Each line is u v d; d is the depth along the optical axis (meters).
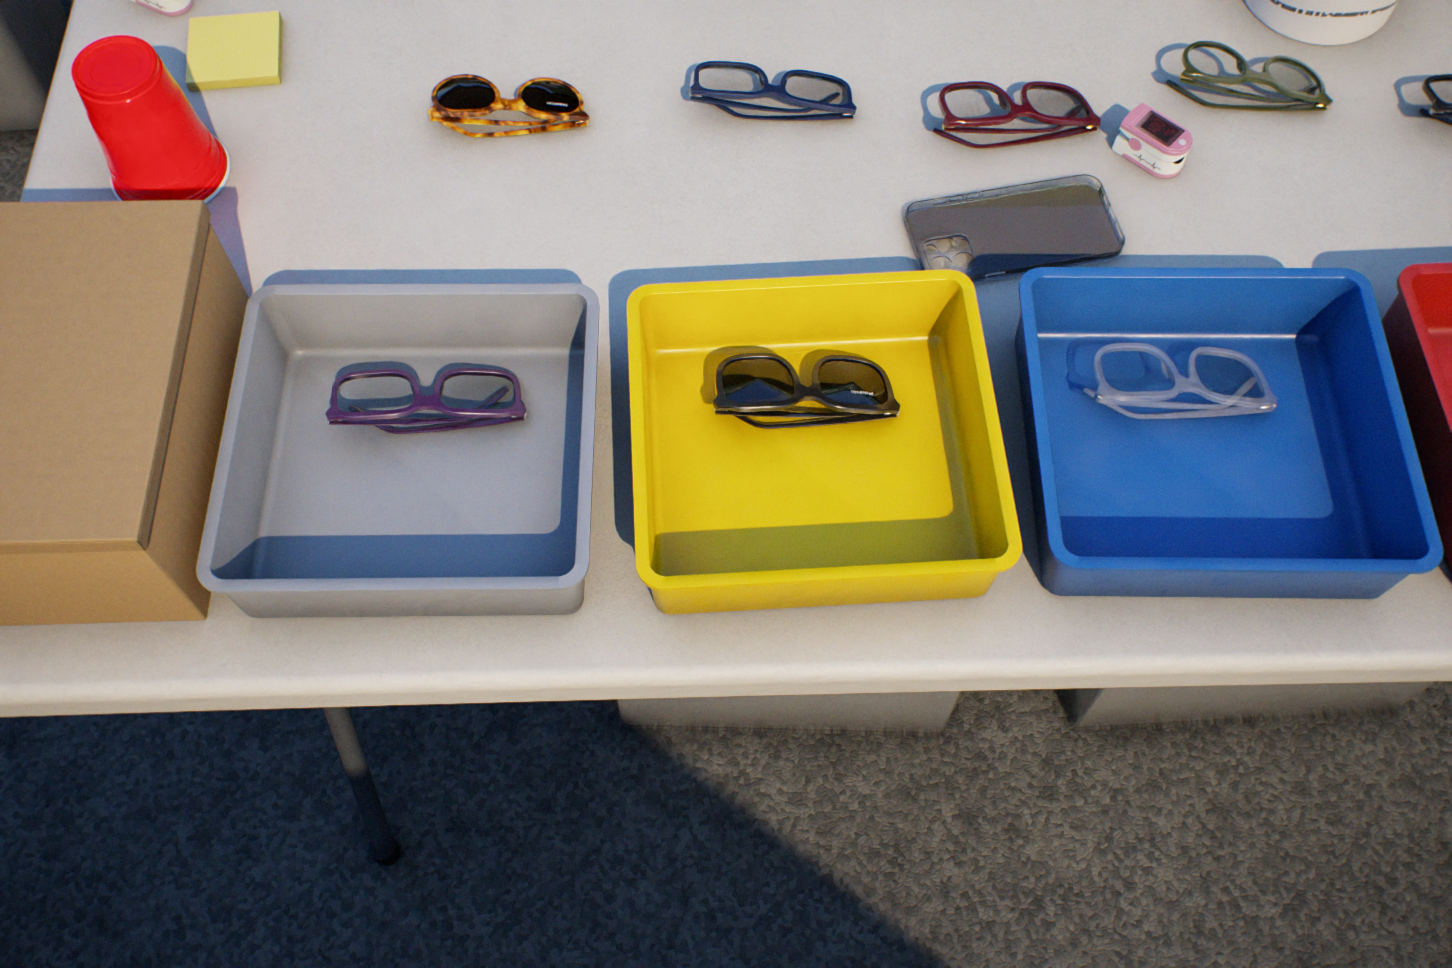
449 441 0.989
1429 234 1.083
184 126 1.050
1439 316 1.023
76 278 0.900
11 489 0.825
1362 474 0.960
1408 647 0.917
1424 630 0.923
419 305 0.980
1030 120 1.141
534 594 0.885
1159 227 1.087
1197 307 1.006
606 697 0.930
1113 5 1.204
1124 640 0.919
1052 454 0.984
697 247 1.077
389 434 0.991
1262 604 0.932
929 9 1.202
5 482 0.828
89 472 0.831
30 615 0.908
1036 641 0.918
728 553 0.946
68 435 0.843
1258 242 1.079
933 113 1.144
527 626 0.923
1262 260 1.071
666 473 0.976
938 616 0.927
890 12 1.200
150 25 1.190
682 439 0.990
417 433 0.992
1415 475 0.900
